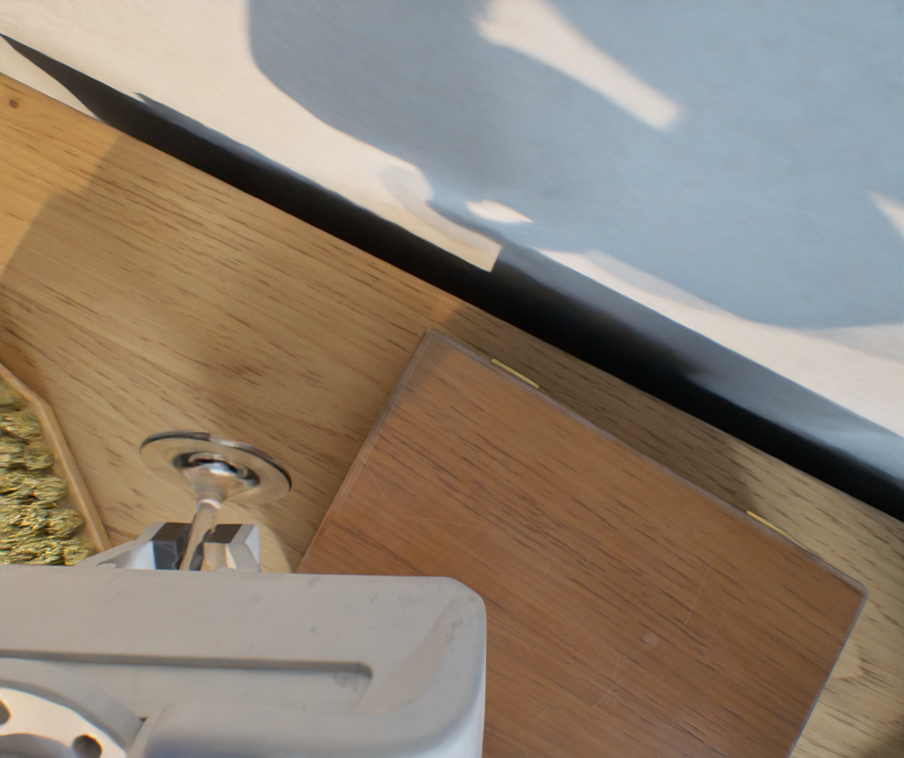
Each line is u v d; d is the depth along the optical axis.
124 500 0.295
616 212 0.179
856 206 0.124
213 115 0.275
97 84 0.319
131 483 0.295
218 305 0.300
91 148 0.305
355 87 0.183
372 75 0.171
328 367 0.298
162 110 0.307
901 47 0.087
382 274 0.301
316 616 0.157
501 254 0.268
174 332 0.300
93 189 0.304
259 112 0.243
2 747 0.116
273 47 0.183
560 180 0.177
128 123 0.371
